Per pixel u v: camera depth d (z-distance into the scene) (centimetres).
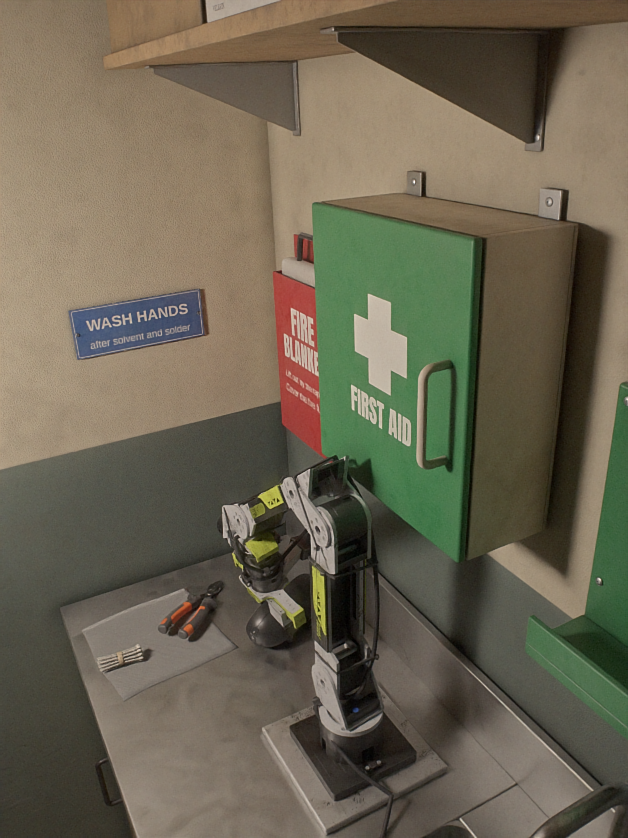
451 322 70.5
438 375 74.6
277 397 149.0
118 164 118.0
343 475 92.1
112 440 135.1
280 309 127.3
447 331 71.4
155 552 148.3
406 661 122.8
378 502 123.1
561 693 90.2
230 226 131.1
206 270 131.9
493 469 76.8
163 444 140.4
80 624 136.1
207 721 113.5
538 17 55.6
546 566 87.5
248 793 101.1
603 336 71.5
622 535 72.9
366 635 130.4
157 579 148.2
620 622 75.8
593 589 78.4
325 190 114.5
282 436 153.0
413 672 121.4
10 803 153.5
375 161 100.1
